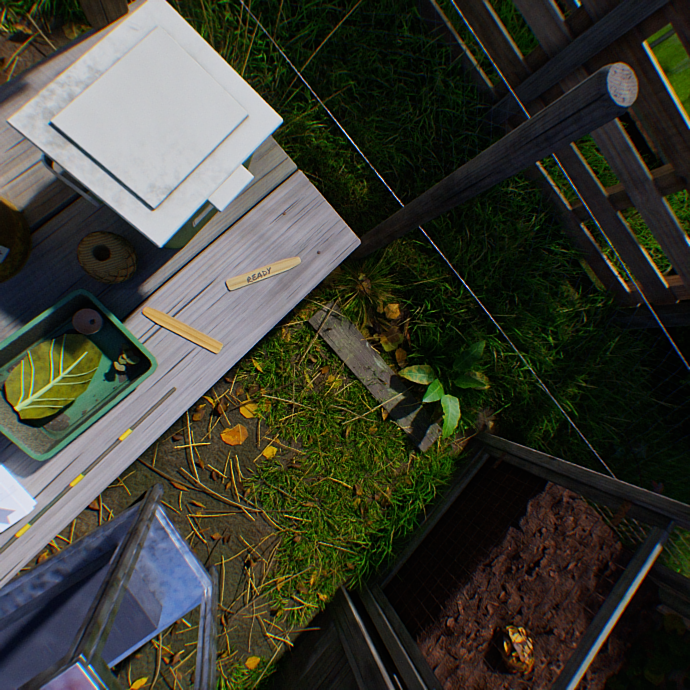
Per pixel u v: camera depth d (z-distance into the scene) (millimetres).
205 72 501
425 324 1719
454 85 1769
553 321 2000
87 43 644
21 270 621
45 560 1229
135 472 1414
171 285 690
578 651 958
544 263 1880
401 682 1378
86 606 1155
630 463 2138
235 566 1529
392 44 1675
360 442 1670
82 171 464
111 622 763
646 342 2193
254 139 526
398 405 1712
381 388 1686
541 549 1426
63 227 638
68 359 637
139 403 678
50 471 638
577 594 1479
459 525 1562
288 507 1574
